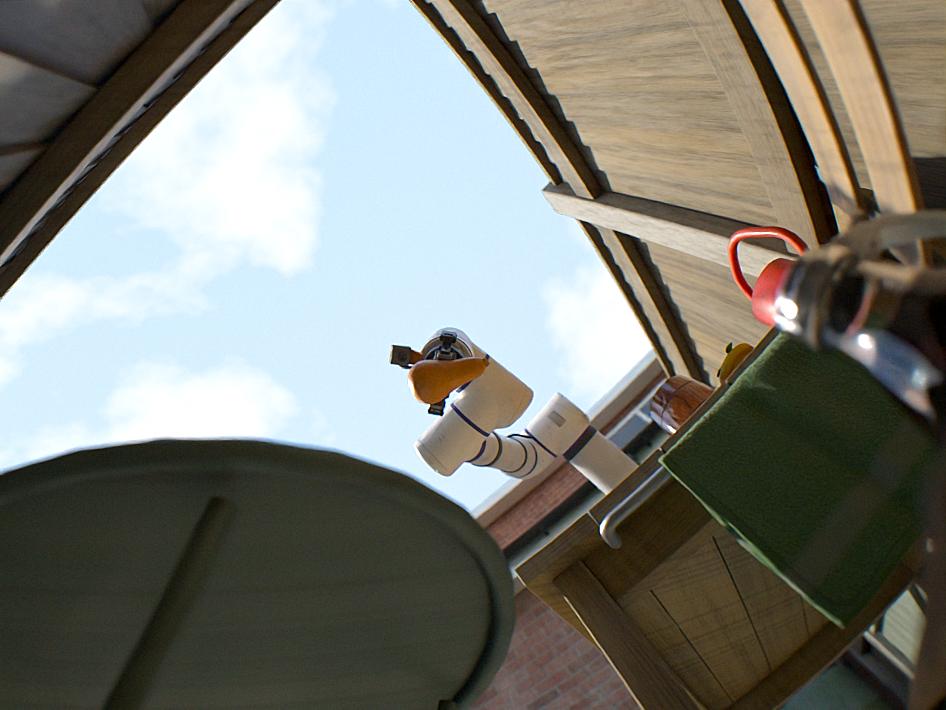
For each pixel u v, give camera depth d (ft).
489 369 3.033
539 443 4.144
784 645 2.281
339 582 1.226
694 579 1.863
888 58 1.116
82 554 1.176
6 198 1.811
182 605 0.869
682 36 2.044
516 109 4.221
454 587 1.255
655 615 1.926
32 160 1.750
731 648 2.163
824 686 3.621
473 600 1.279
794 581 0.898
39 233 3.972
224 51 3.591
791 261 1.812
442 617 1.295
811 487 1.006
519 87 3.674
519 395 2.938
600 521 1.689
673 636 2.016
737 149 2.229
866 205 1.004
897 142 0.673
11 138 1.380
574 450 3.954
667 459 1.469
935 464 0.722
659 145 2.852
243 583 1.216
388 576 1.226
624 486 1.702
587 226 4.651
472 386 3.055
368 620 1.281
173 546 1.170
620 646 1.366
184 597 0.880
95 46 1.310
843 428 0.999
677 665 2.136
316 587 1.229
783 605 2.080
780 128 1.740
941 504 0.166
